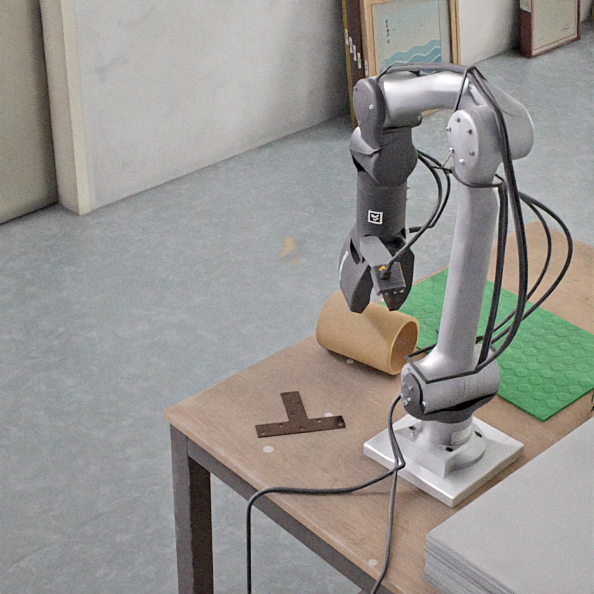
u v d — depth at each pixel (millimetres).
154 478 2773
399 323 1769
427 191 3892
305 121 4250
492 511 1456
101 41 3551
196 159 3983
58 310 3327
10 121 3574
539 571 1377
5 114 3553
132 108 3725
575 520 1445
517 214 1343
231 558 2570
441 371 1557
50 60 3551
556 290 2002
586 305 1966
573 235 3672
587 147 4154
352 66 4151
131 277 3466
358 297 1723
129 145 3775
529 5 4696
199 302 3363
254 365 1829
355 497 1594
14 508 2690
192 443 1722
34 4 3471
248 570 1654
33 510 2685
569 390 1777
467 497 1595
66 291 3405
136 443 2873
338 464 1647
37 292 3400
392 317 1780
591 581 1365
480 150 1350
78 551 2584
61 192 3780
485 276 1487
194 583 1877
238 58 3928
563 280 2027
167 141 3870
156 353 3167
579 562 1389
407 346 1834
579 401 1762
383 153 1581
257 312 3325
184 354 3164
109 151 3732
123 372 3099
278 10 3959
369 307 1801
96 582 2512
